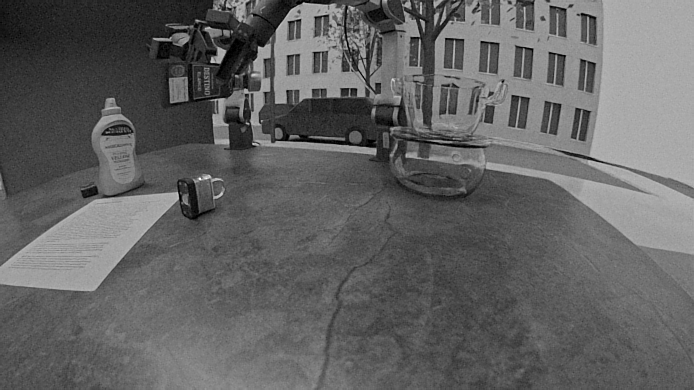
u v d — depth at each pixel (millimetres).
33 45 778
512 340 137
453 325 155
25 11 580
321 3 405
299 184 447
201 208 301
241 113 770
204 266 203
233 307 162
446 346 139
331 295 184
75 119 1368
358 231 286
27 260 143
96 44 1332
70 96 1263
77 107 1357
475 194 434
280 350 133
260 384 109
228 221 293
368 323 159
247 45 331
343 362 128
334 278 204
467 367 122
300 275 205
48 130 1139
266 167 567
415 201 386
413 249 252
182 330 133
